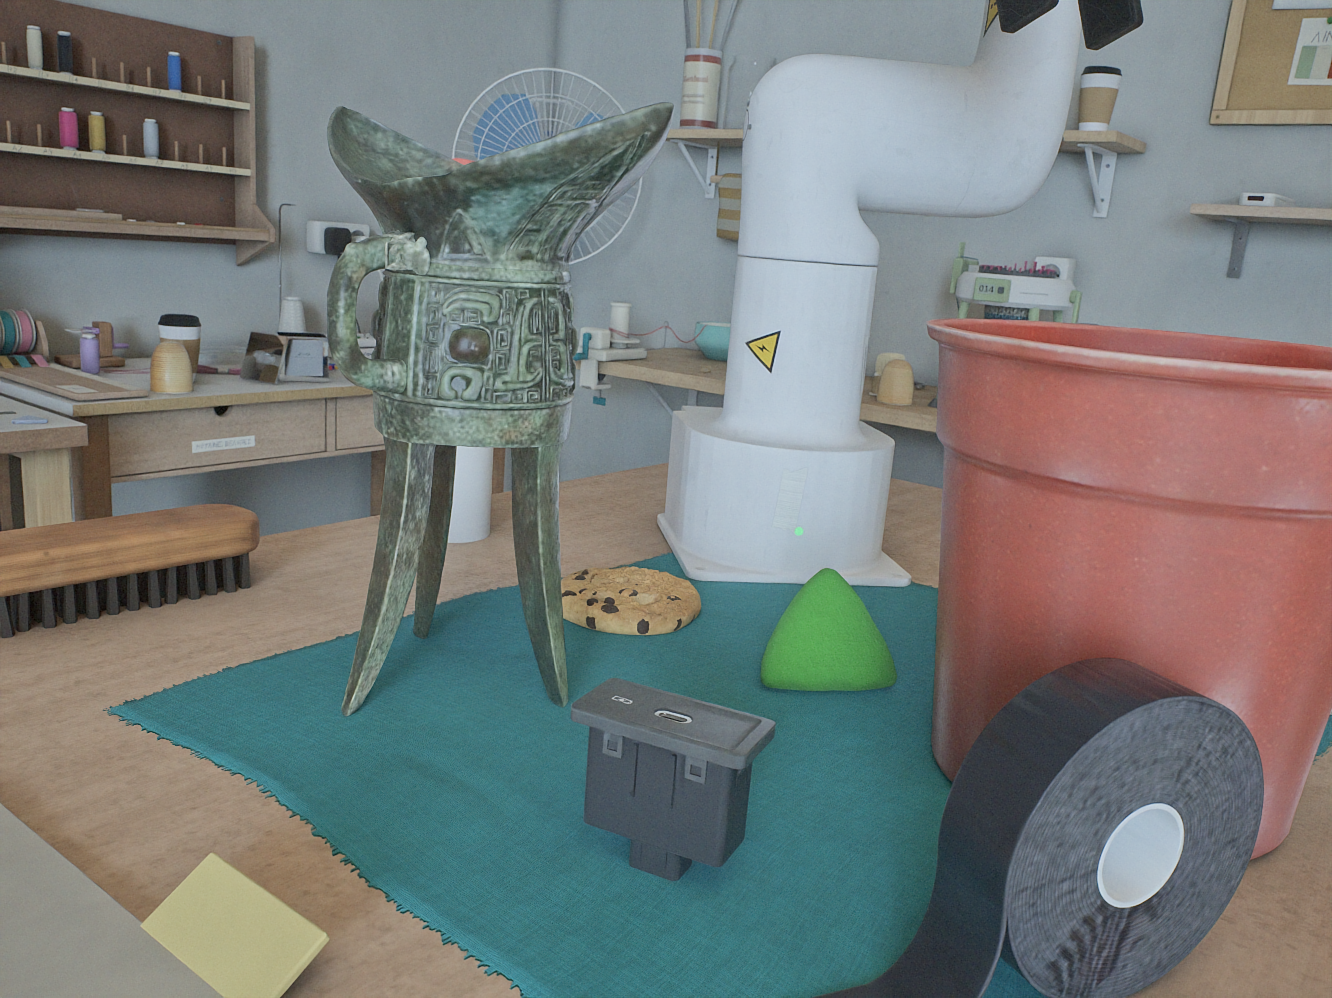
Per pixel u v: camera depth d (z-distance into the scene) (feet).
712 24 7.614
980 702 1.192
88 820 1.069
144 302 6.747
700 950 0.940
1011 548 1.120
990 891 0.844
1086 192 6.609
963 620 1.207
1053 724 0.852
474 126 8.487
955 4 6.931
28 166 6.059
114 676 1.394
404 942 0.925
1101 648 1.074
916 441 7.521
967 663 1.207
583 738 1.318
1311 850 1.193
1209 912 0.940
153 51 6.458
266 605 1.684
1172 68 6.228
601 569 1.848
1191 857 0.910
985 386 1.109
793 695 1.493
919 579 2.088
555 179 1.156
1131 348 1.429
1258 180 6.046
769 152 1.910
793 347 1.960
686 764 0.987
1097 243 6.611
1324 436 0.962
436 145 8.240
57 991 0.818
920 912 1.020
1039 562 1.096
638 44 8.477
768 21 7.759
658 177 8.540
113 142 6.386
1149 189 6.392
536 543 1.346
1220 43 6.064
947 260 7.202
